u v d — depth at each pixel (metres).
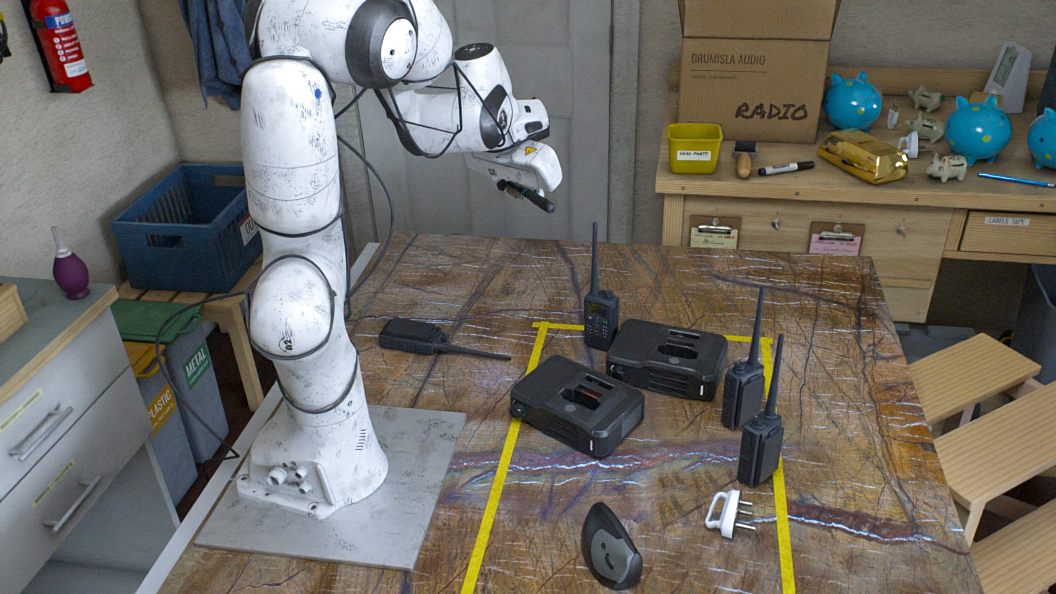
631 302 1.672
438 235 1.935
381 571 1.141
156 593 1.124
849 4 2.144
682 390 1.410
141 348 2.148
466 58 1.352
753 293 1.683
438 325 1.629
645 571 1.125
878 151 1.763
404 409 1.409
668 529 1.184
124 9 2.447
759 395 1.324
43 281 1.557
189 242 2.323
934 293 2.523
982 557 1.543
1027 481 2.256
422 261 1.838
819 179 1.801
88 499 1.540
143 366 2.090
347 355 1.132
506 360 1.527
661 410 1.397
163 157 2.677
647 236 2.601
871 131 2.010
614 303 1.477
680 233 1.915
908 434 1.328
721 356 1.428
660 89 2.351
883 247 1.848
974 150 1.795
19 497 1.375
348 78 0.980
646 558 1.143
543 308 1.665
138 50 2.521
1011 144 1.918
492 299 1.699
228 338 2.953
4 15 2.025
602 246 1.865
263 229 1.033
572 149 2.497
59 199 2.244
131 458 1.758
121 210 2.495
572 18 2.293
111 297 1.532
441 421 1.381
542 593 1.101
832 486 1.241
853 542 1.153
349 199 2.710
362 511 1.222
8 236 2.083
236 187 2.675
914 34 2.153
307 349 1.016
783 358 1.503
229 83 2.468
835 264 1.765
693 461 1.295
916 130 1.949
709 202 1.868
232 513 1.227
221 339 2.950
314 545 1.172
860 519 1.187
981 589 1.082
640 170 2.490
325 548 1.167
